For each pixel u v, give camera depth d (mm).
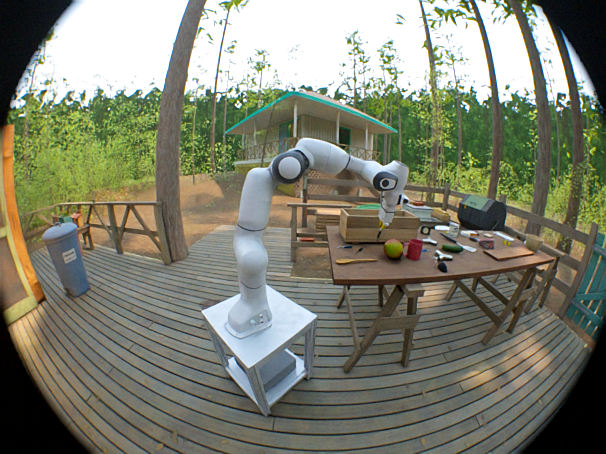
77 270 1112
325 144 632
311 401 796
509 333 923
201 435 490
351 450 488
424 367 928
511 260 801
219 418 621
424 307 1551
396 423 594
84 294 1156
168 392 675
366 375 954
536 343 662
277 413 710
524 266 718
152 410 517
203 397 723
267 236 3403
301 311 833
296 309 845
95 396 377
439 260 896
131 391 563
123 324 1049
